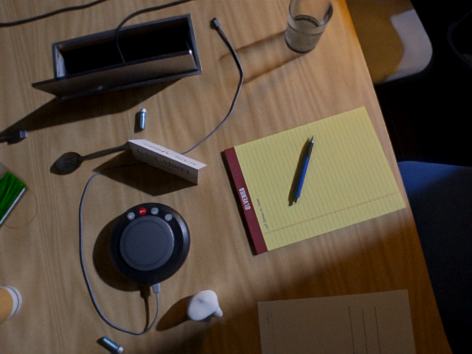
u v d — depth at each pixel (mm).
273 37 630
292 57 621
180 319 537
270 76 615
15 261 561
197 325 535
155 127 601
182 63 564
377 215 557
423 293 535
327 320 531
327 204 562
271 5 643
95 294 548
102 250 561
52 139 601
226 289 544
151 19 644
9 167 593
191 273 551
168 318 538
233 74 617
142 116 594
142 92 615
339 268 547
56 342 534
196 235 562
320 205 562
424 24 1442
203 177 581
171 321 537
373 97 602
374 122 593
